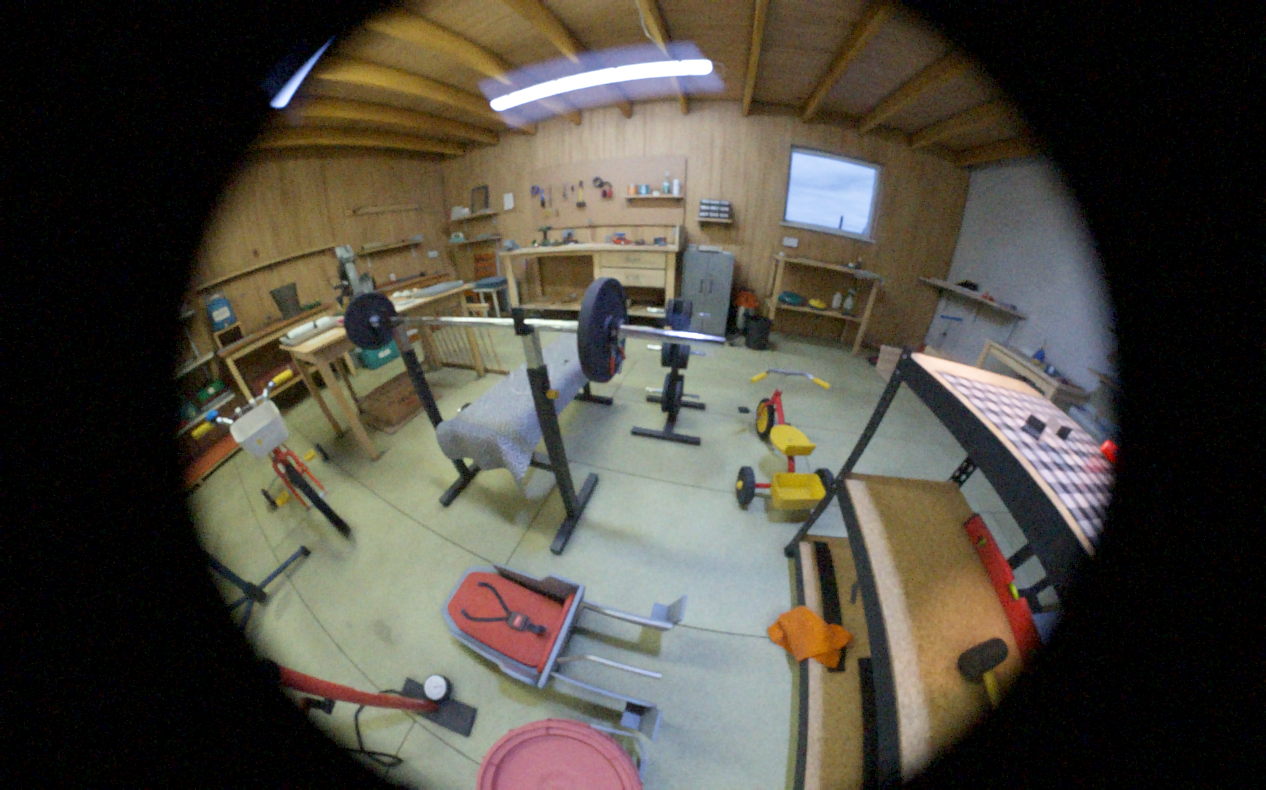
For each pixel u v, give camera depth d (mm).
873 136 1666
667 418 1589
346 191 1722
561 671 569
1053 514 115
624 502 1128
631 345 2581
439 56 868
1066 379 754
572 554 913
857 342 2468
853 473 648
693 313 1254
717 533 999
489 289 3044
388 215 2332
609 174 2543
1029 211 907
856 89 1195
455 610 650
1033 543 129
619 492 1173
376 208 2136
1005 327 1373
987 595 285
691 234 2747
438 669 496
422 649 532
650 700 513
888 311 2548
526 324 605
